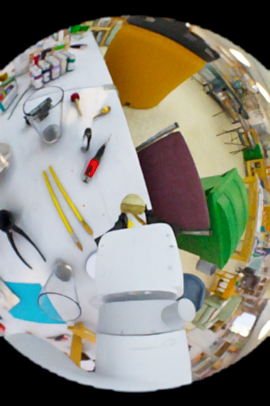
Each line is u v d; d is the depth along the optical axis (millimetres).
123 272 105
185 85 1675
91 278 301
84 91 276
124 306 64
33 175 238
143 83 739
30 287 210
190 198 382
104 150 319
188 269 1508
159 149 393
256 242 1029
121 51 387
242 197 558
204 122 1768
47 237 255
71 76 241
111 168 329
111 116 323
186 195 389
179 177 382
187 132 1504
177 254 117
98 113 305
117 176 336
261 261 2786
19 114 183
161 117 1308
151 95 927
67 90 249
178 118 1443
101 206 319
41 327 181
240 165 2576
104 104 311
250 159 2664
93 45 226
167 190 441
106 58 505
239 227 515
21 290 189
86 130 205
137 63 501
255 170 3841
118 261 119
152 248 127
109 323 54
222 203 468
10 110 158
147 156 446
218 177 723
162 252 120
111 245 144
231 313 1222
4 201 195
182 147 330
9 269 183
